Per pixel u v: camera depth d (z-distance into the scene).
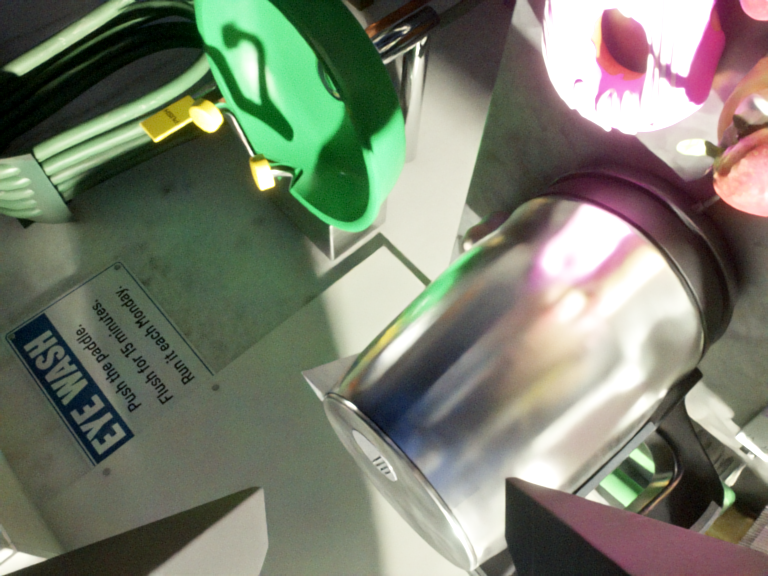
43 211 0.852
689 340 0.385
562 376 0.344
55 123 0.959
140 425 0.754
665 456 0.415
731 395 0.487
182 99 0.776
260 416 0.764
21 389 0.772
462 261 0.407
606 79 0.366
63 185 0.843
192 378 0.783
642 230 0.385
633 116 0.356
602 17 0.375
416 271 0.867
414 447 0.329
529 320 0.353
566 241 0.382
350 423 0.372
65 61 0.901
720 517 0.557
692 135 0.376
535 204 0.425
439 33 1.078
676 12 0.303
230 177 0.926
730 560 0.056
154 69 1.016
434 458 0.327
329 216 0.770
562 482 0.355
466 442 0.329
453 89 1.021
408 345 0.362
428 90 1.018
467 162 0.955
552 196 0.419
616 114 0.363
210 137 0.958
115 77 1.005
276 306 0.835
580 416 0.347
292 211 0.860
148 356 0.793
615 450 0.382
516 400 0.337
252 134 0.811
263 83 0.798
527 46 0.433
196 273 0.853
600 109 0.368
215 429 0.755
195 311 0.828
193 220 0.890
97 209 0.893
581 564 0.066
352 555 0.698
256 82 0.795
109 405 0.764
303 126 0.818
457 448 0.328
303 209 0.821
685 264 0.379
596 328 0.354
